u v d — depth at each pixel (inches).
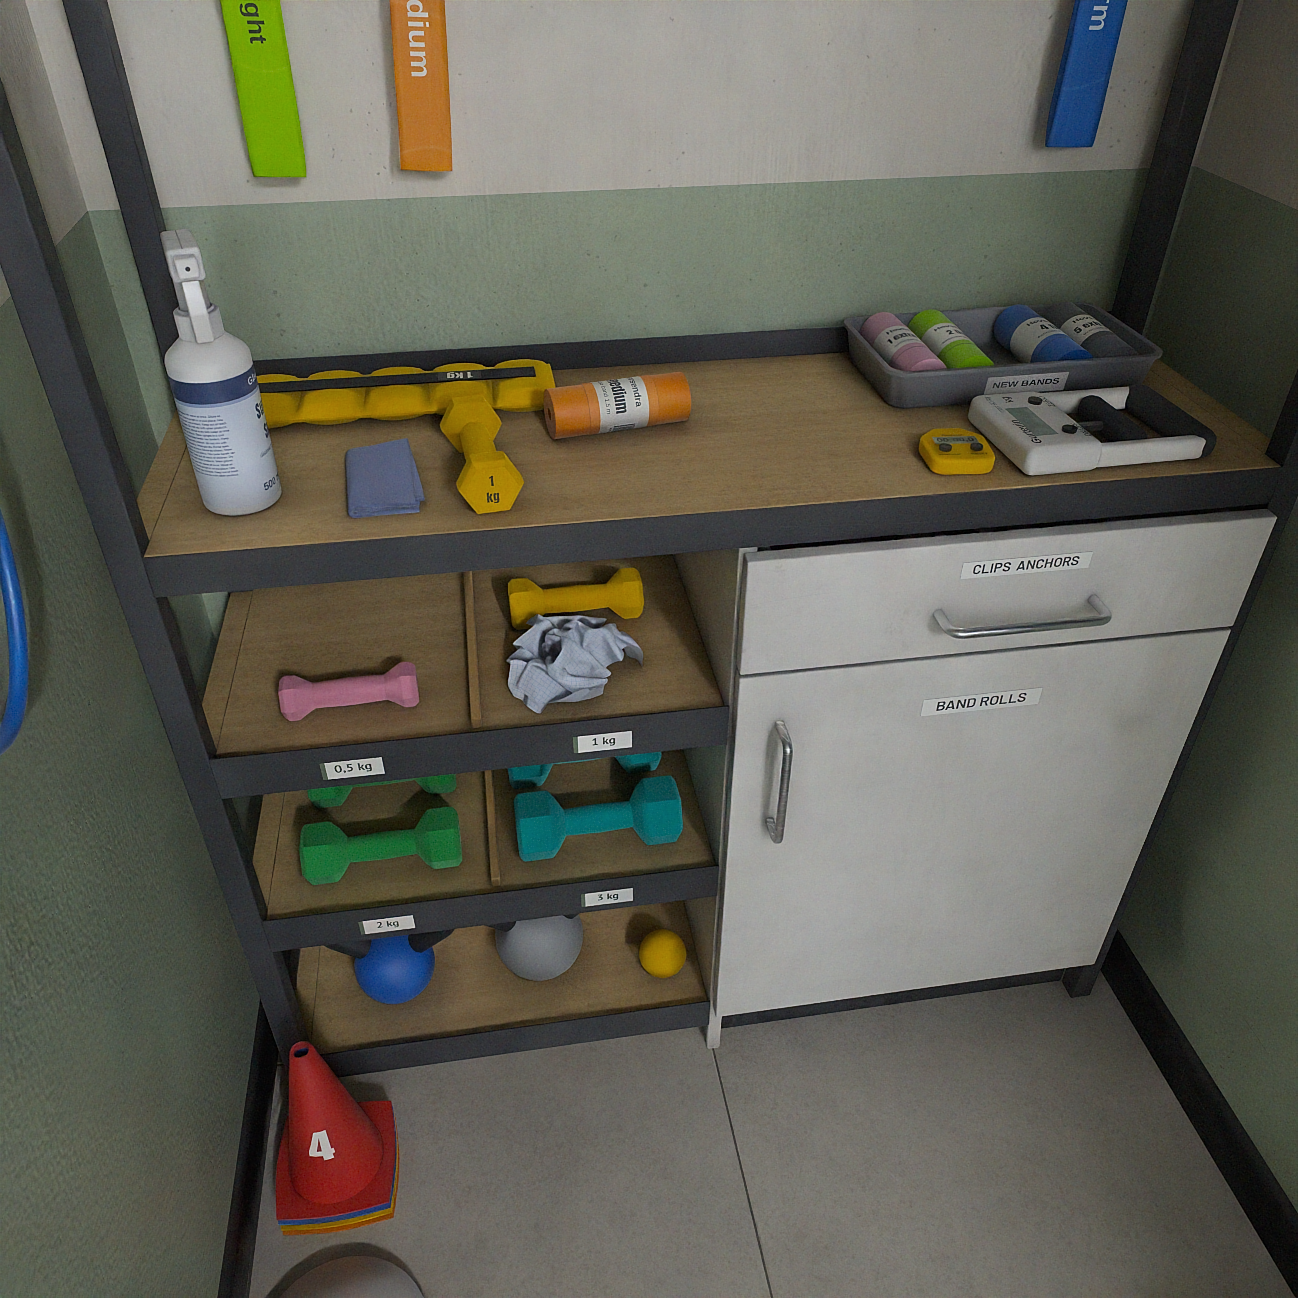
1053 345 44.98
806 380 46.78
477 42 40.91
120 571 35.38
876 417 43.80
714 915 51.39
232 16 37.60
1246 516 40.82
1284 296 43.67
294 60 40.31
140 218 40.42
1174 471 40.10
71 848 34.96
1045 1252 49.59
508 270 46.16
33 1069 30.90
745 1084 56.27
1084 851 51.28
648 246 46.49
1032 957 55.97
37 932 31.98
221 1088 48.63
